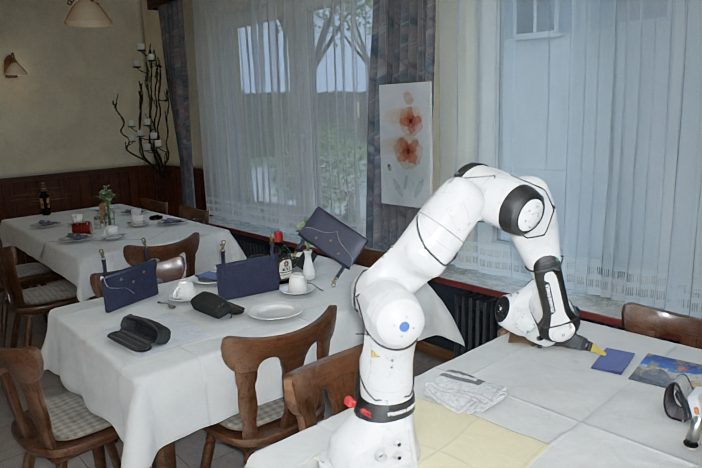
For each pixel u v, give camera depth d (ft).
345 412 4.797
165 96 17.684
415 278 4.002
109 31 18.367
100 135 18.624
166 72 16.907
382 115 10.695
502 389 4.942
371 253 9.623
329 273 8.883
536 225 3.941
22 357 5.750
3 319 12.702
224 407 6.186
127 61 18.872
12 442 9.079
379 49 10.688
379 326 3.602
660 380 5.097
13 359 5.800
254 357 5.959
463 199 3.793
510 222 3.834
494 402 4.818
